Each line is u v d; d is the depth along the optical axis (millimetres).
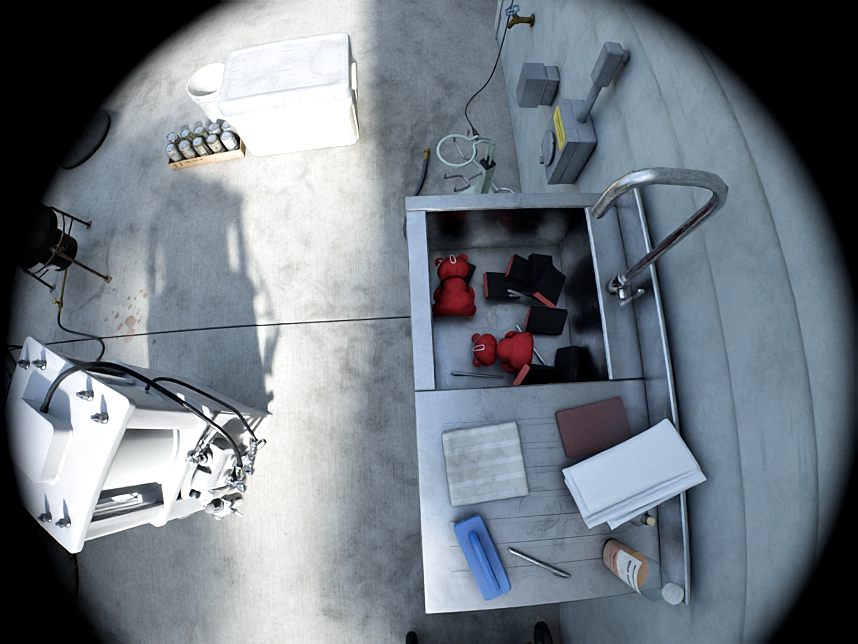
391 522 1595
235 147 1796
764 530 513
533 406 792
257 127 1627
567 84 1134
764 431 521
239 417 1279
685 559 662
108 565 1543
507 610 1543
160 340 1704
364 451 1638
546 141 1111
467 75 1940
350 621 1531
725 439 613
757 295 524
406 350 1706
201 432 1163
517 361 918
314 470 1624
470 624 1533
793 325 464
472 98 1915
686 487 646
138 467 987
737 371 573
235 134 1796
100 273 1756
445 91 1921
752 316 536
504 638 1525
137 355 1693
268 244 1778
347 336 1713
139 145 1874
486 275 995
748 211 521
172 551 1562
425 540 751
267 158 1851
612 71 802
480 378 1002
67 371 802
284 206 1809
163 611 1519
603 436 775
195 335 1709
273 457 1631
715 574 623
